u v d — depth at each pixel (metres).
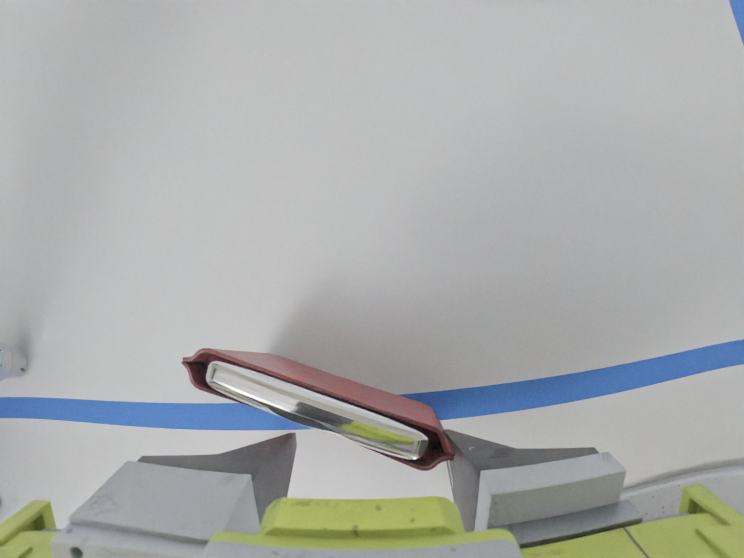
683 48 0.234
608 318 0.206
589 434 0.196
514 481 0.091
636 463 0.189
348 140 0.237
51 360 0.229
